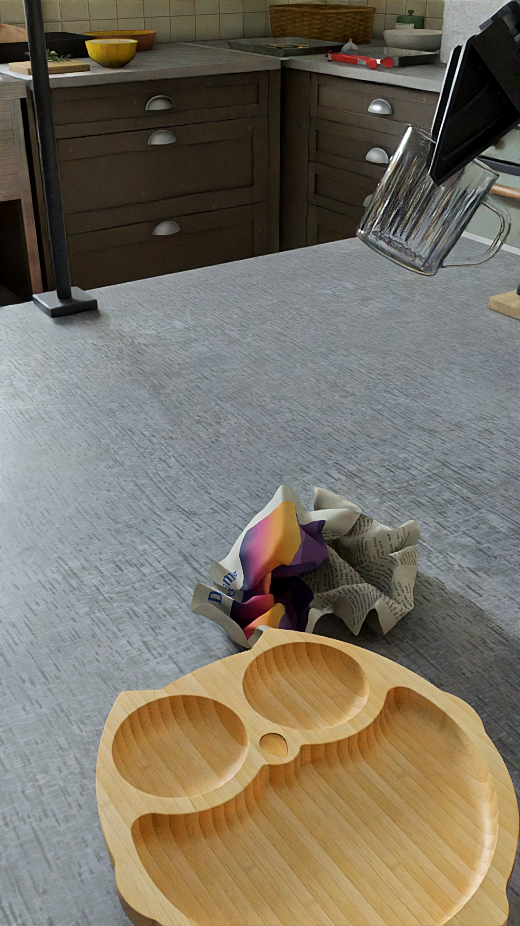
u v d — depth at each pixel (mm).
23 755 505
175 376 943
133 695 471
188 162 3024
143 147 2903
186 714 474
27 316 1095
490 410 874
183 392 910
